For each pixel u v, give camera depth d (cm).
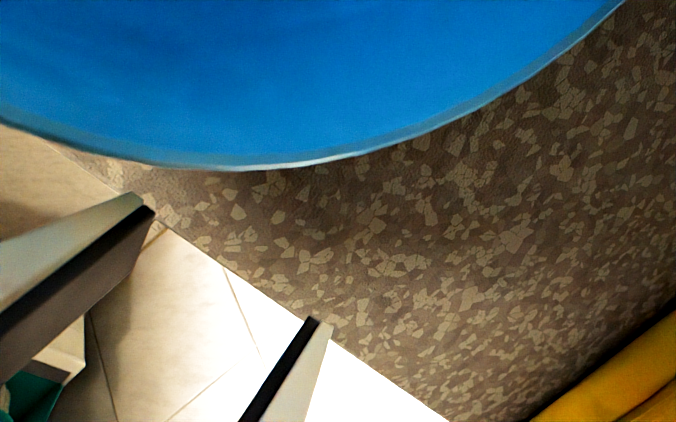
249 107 9.6
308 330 9.7
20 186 90.5
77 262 7.9
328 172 19.2
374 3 11.8
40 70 8.1
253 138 9.0
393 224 21.8
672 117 24.1
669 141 25.0
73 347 91.7
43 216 95.0
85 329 106.0
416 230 22.5
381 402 77.1
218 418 87.3
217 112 9.3
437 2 11.2
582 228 26.6
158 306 100.1
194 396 90.7
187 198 17.8
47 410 91.1
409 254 23.2
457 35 10.5
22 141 86.4
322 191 19.6
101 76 8.9
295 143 9.1
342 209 20.4
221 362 90.5
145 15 11.0
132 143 7.8
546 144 22.3
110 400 97.9
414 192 21.2
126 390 97.0
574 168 23.8
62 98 7.8
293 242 20.5
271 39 11.3
